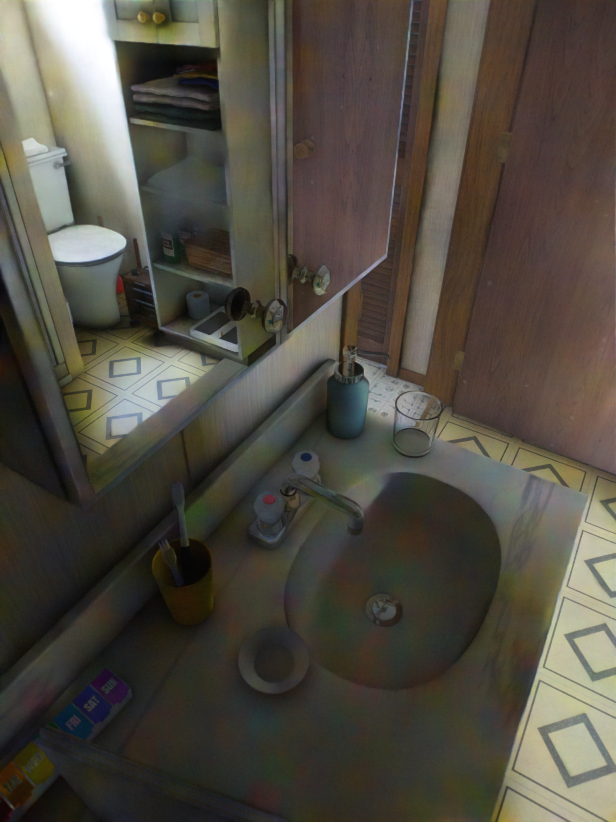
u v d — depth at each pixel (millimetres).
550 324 1914
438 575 944
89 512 636
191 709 646
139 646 705
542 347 1975
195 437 763
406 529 1003
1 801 545
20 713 600
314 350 1013
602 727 1392
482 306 2020
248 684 651
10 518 538
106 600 671
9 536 545
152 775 409
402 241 2165
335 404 968
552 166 1648
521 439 2242
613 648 1559
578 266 1760
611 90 1466
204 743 617
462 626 859
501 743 620
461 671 685
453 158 1906
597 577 1742
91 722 631
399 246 2236
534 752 1348
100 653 696
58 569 623
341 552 963
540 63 1523
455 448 998
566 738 1373
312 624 868
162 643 709
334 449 992
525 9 1504
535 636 721
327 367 1029
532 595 768
